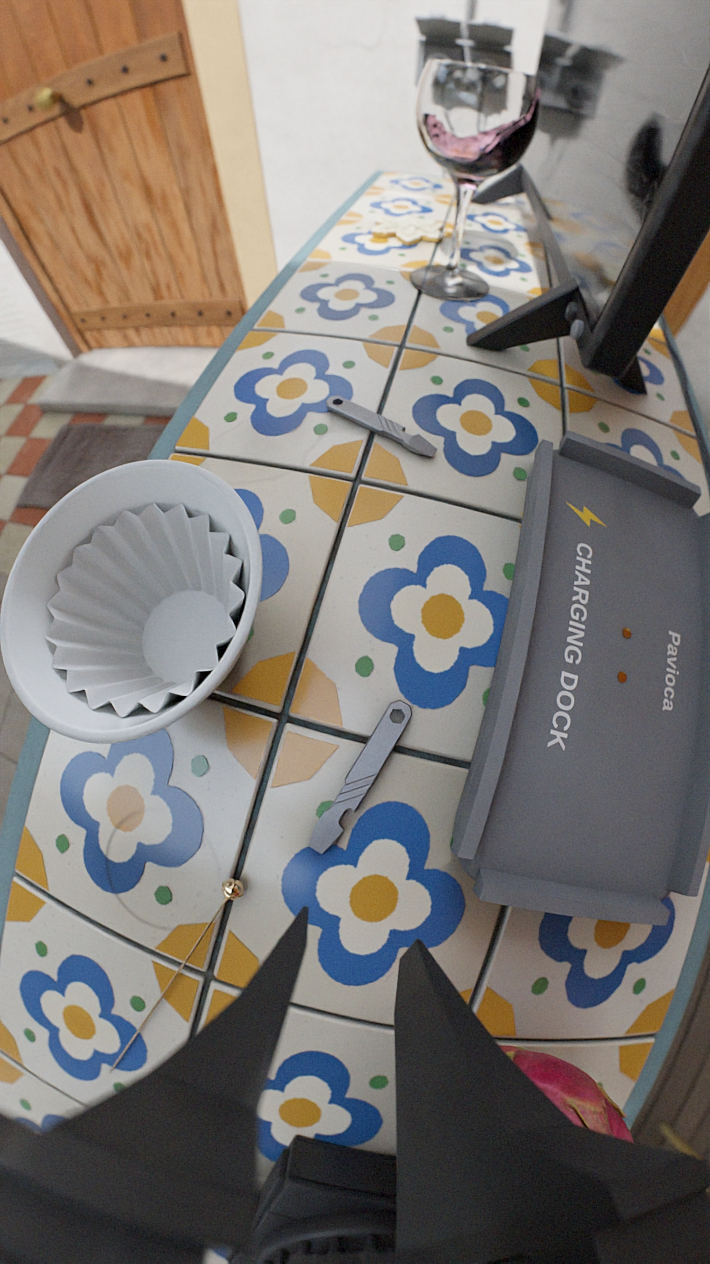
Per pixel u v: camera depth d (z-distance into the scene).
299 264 0.323
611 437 0.236
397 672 0.191
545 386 0.251
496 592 0.202
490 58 0.307
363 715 0.185
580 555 0.192
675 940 0.138
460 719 0.183
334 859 0.164
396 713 0.185
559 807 0.155
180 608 0.193
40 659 0.132
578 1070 0.085
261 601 0.204
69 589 0.150
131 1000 0.139
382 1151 0.108
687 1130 0.456
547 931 0.148
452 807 0.171
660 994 0.128
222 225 0.855
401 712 0.185
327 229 0.355
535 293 0.296
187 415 0.254
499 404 0.244
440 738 0.181
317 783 0.176
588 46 0.098
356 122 0.509
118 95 0.458
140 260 0.985
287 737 0.182
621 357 0.179
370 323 0.277
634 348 0.170
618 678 0.171
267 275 0.947
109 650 0.164
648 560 0.191
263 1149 0.108
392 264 0.313
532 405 0.245
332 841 0.163
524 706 0.170
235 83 0.431
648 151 0.090
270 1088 0.124
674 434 0.239
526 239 0.344
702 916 0.143
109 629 0.170
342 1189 0.081
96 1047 0.127
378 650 0.195
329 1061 0.130
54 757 0.181
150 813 0.172
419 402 0.245
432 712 0.185
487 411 0.242
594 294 0.171
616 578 0.188
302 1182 0.082
